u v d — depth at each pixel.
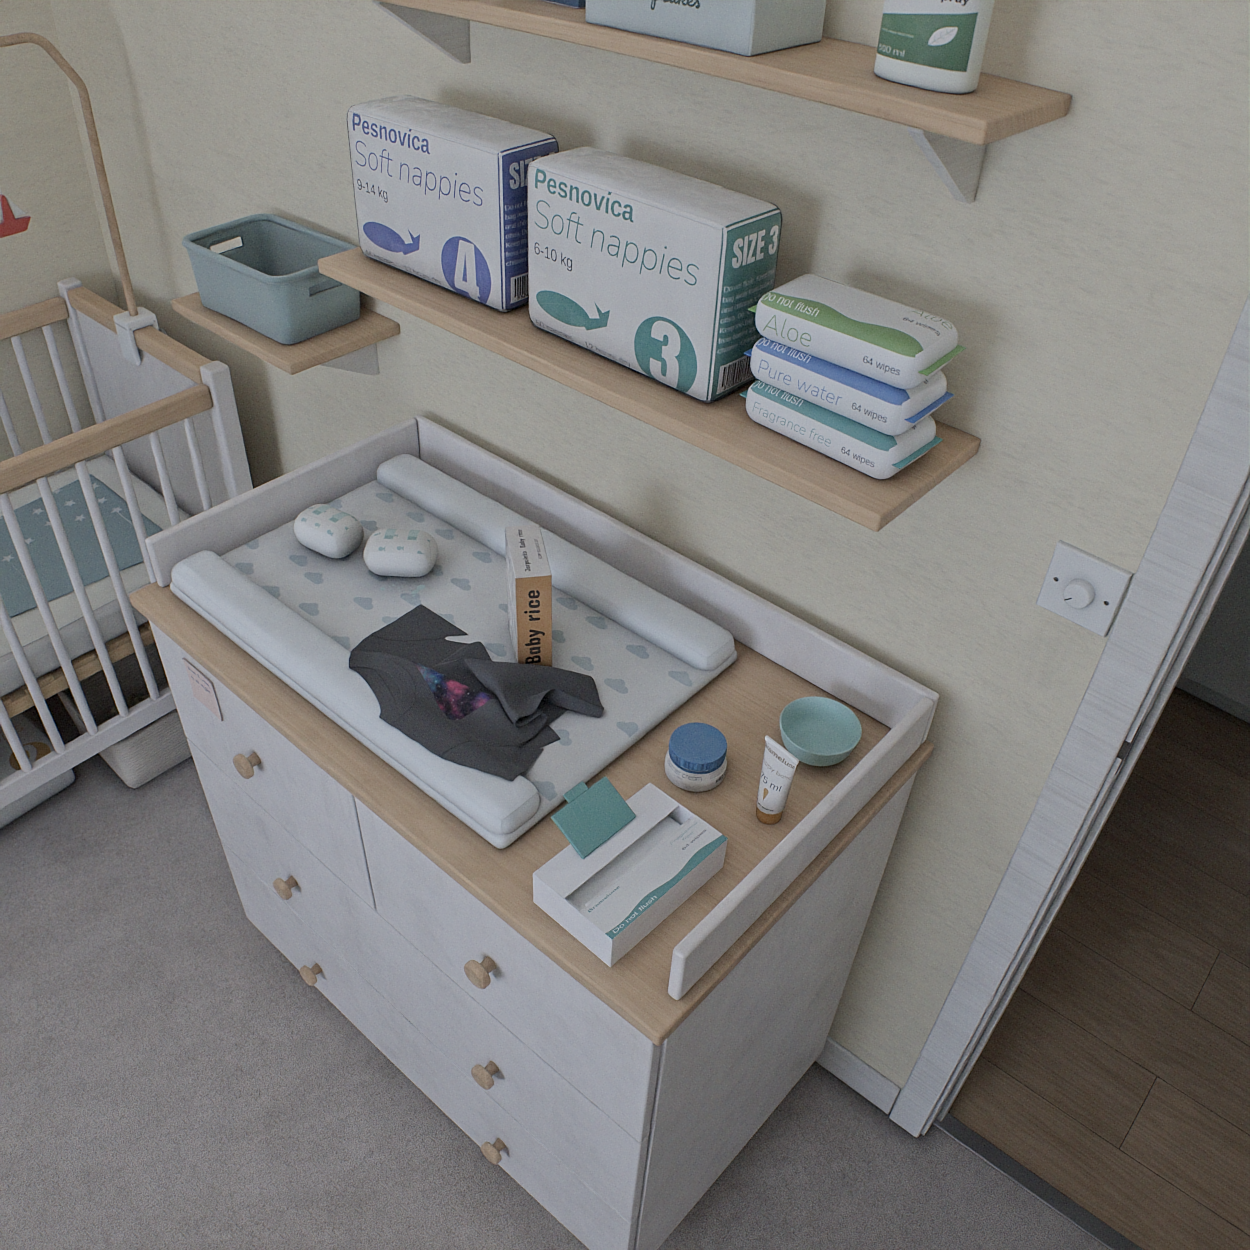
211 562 1.513
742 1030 1.359
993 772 1.372
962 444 1.143
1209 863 2.389
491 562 1.595
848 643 1.438
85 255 2.368
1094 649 1.186
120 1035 1.946
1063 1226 1.757
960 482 1.202
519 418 1.679
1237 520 1.010
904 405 1.014
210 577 1.487
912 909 1.607
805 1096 1.933
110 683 2.174
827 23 1.044
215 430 2.109
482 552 1.613
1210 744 2.691
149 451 2.433
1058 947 2.203
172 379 2.164
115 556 2.234
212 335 2.239
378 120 1.301
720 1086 1.419
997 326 1.083
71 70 1.838
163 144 2.010
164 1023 1.973
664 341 1.160
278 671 1.401
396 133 1.287
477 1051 1.496
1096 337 1.019
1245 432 0.951
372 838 1.358
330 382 2.006
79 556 2.228
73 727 2.545
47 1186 1.719
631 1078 1.178
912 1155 1.852
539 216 1.199
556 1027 1.252
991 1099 1.938
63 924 2.122
